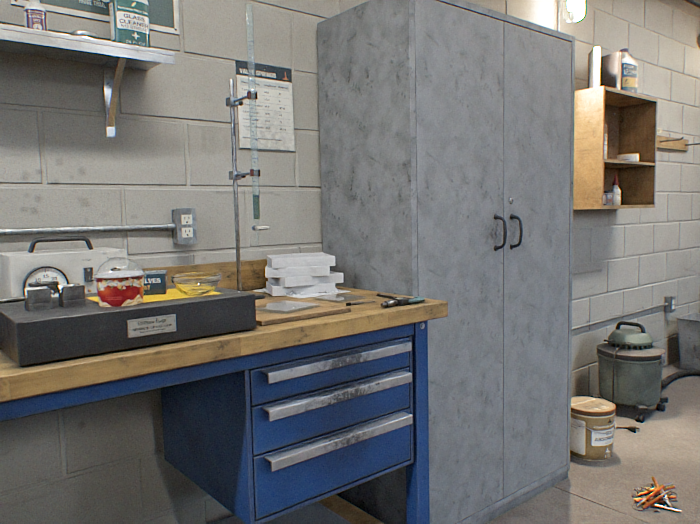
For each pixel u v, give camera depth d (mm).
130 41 1552
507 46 2037
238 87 1917
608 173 3472
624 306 3707
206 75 1850
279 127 2022
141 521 1801
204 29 1837
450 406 1951
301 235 2114
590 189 3060
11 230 1516
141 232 1748
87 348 1056
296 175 2090
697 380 3798
